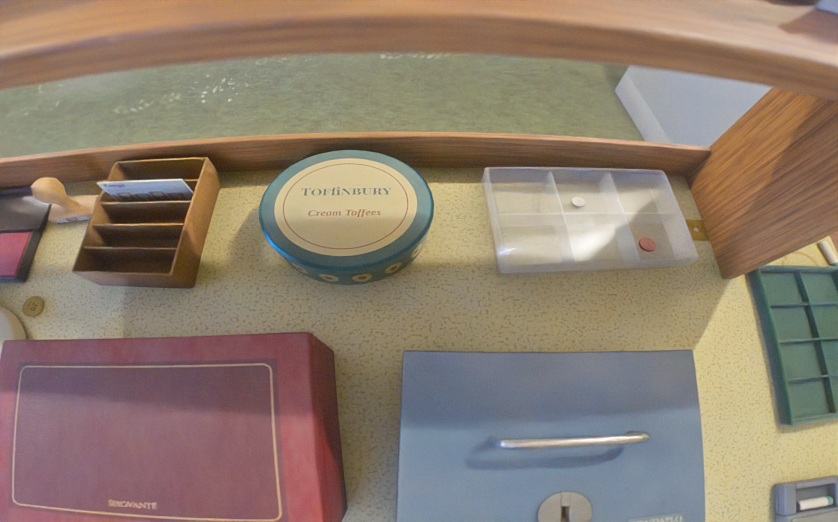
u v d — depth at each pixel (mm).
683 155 404
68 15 106
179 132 1405
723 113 1030
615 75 1608
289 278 383
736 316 376
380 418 332
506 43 113
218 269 385
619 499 229
